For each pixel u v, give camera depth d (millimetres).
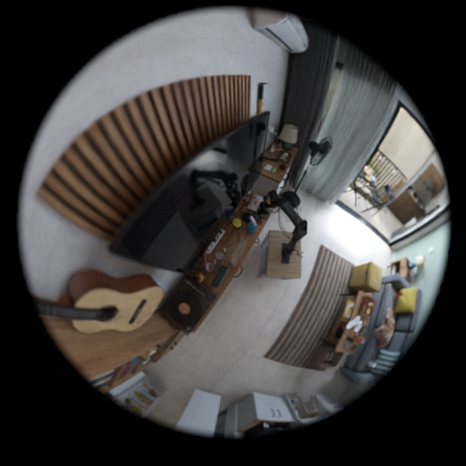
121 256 233
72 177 123
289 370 804
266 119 555
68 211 137
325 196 1844
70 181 121
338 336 828
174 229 399
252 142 574
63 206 118
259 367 889
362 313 740
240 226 1228
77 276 166
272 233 1157
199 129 436
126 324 323
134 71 97
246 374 839
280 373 798
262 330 1159
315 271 1441
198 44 127
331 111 834
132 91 144
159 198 283
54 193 86
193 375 810
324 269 1437
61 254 131
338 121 868
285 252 973
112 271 358
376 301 883
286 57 443
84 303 142
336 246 1577
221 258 1088
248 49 243
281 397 514
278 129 1379
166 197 304
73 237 174
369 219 1750
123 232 222
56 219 109
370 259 1388
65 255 146
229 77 330
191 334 1141
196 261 708
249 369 882
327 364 646
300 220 709
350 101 561
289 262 1026
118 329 276
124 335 329
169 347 712
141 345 353
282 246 1086
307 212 1867
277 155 1262
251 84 482
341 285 1293
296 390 555
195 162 332
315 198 1993
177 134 358
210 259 1093
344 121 784
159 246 363
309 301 1266
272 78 570
